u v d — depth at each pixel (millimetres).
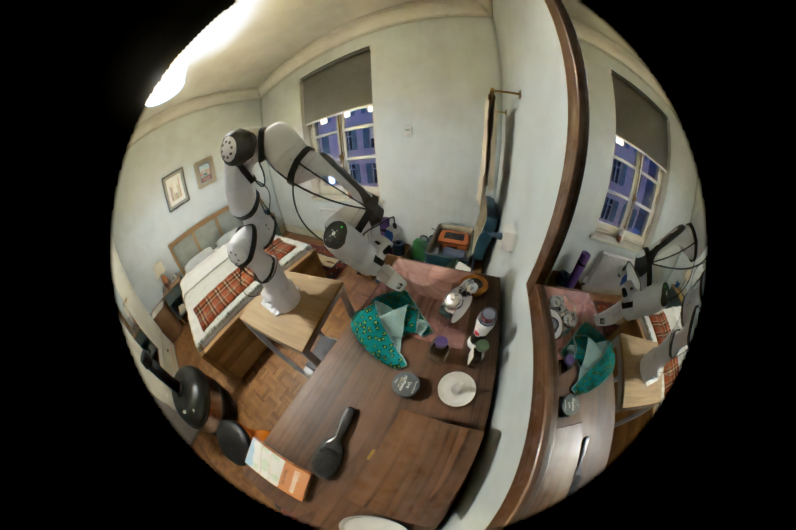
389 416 296
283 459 122
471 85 1061
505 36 439
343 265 2198
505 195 963
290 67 1275
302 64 1262
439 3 510
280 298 585
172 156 651
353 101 1506
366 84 1357
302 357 1142
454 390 333
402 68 1139
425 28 806
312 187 2332
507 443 151
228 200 354
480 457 188
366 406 316
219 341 679
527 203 507
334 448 196
